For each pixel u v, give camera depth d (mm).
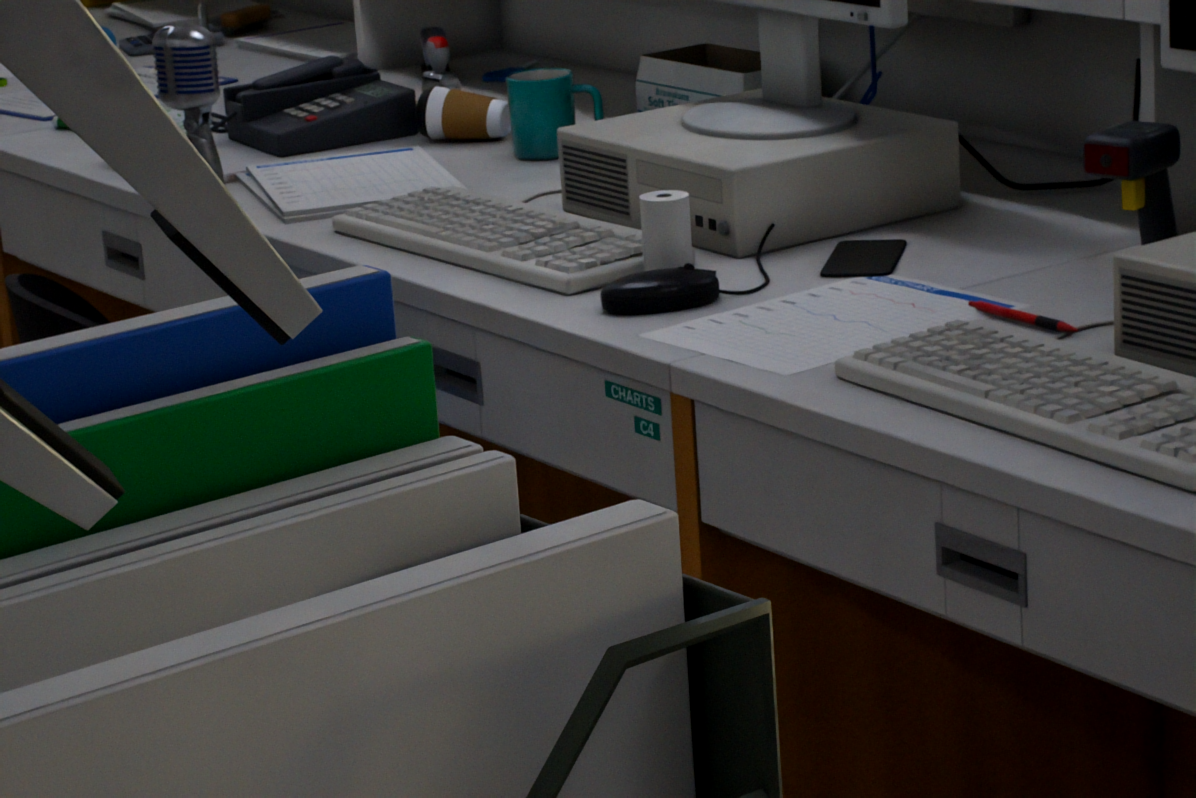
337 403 954
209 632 810
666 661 891
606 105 3842
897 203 3094
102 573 865
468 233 3082
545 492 4009
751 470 2595
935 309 2756
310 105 3737
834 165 3039
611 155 3153
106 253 3648
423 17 4235
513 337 2861
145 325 933
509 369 2904
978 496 2342
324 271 3158
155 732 786
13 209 3871
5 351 914
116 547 887
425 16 4236
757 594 2735
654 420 2707
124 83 418
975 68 3468
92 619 865
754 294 2857
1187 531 2136
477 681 849
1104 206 3108
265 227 3286
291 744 814
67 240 3745
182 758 793
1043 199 3158
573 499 3952
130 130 423
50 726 767
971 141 3469
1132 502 2197
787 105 3183
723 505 2643
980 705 2922
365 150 3665
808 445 2517
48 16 404
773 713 880
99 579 864
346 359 956
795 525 2557
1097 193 3168
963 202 3171
